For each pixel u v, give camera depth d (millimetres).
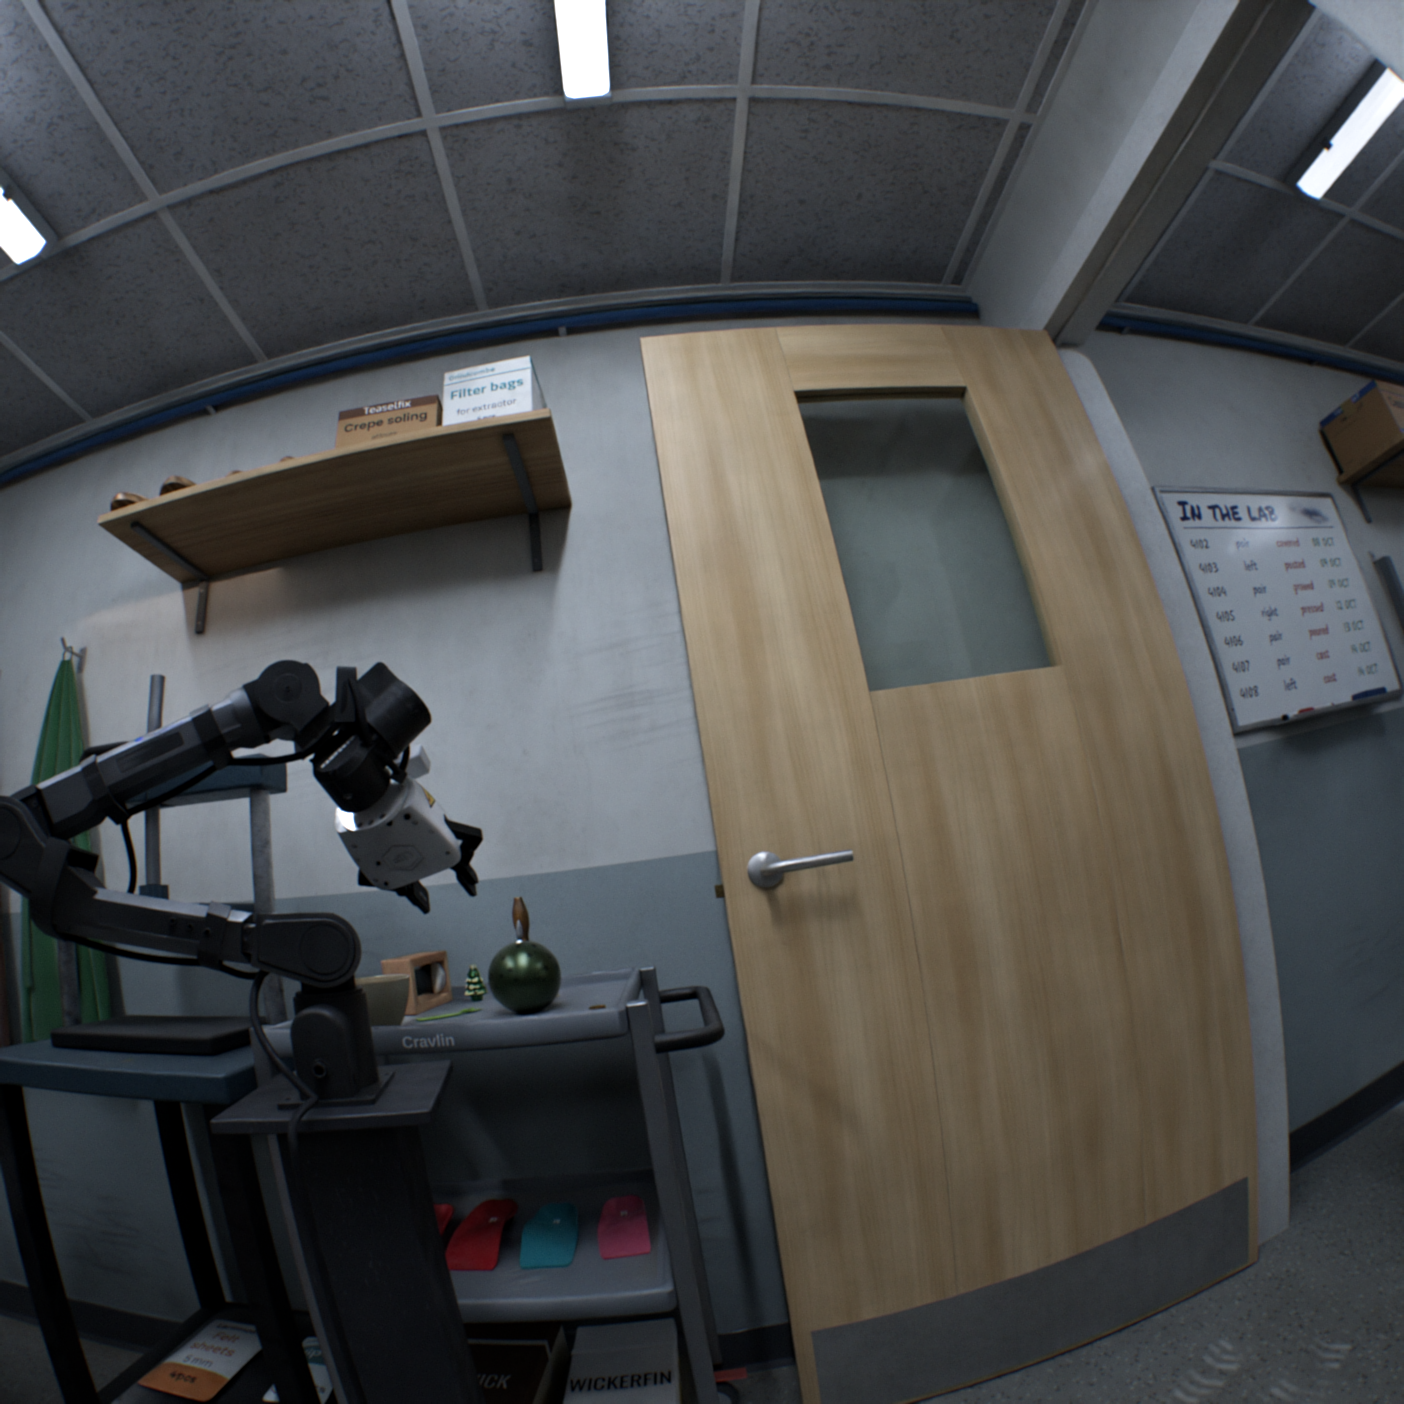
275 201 1021
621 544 1353
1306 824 1267
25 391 1201
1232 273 1443
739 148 1134
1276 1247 842
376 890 1170
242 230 1057
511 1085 1097
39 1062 608
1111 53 795
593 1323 983
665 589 1333
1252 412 1574
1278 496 1484
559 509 1369
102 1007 1017
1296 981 1175
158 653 1261
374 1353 382
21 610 1274
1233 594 1390
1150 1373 681
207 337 1297
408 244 1232
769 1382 916
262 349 1397
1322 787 1291
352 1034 479
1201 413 1549
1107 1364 740
